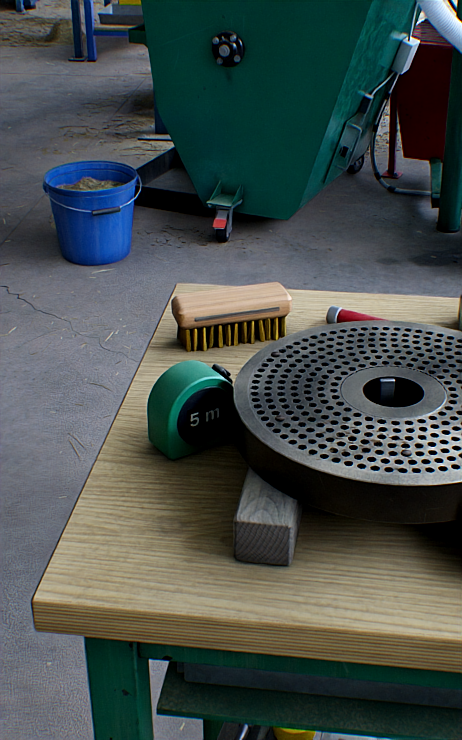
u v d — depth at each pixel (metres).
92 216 3.372
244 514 0.781
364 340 0.944
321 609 0.750
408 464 0.774
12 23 6.872
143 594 0.765
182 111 3.584
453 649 0.728
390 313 1.161
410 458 0.777
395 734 0.871
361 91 3.570
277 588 0.770
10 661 1.926
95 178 3.590
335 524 0.835
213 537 0.821
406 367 0.900
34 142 4.648
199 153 3.628
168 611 0.750
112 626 0.761
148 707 0.862
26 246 3.623
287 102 3.408
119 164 3.554
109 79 5.591
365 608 0.751
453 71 3.459
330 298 1.195
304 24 3.269
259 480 0.818
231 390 0.915
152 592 0.766
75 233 3.415
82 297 3.267
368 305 1.178
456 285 3.330
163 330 1.128
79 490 2.385
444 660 0.734
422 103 4.034
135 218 3.846
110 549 0.809
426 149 4.113
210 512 0.849
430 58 3.942
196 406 0.898
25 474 2.441
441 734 0.869
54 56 6.068
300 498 0.792
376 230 3.734
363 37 3.255
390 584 0.773
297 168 3.497
